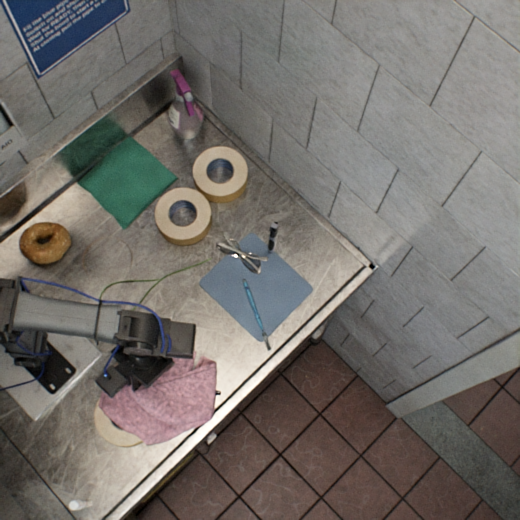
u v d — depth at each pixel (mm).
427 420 2331
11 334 1022
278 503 2233
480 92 867
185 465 2266
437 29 846
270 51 1223
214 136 1660
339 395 2354
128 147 1638
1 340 1084
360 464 2280
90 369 1467
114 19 1312
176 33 1494
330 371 2381
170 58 1556
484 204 1040
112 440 1376
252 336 1499
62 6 1178
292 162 1505
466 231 1137
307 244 1573
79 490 1385
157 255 1556
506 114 858
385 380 2161
